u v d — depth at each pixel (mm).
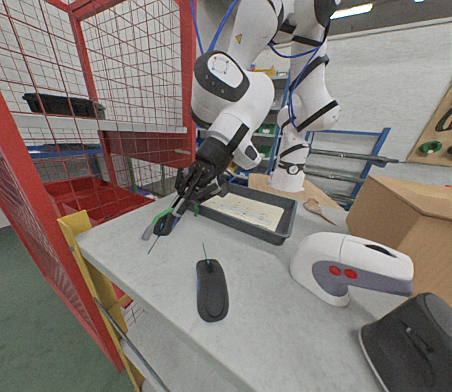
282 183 717
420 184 296
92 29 1589
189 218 352
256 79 302
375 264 153
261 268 237
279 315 178
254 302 189
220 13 3201
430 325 117
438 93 1502
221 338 154
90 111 698
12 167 286
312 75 511
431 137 1594
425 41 1440
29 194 314
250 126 303
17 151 286
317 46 464
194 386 370
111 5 709
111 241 266
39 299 968
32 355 741
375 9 3037
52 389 653
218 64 269
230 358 141
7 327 830
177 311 173
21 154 291
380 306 197
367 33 1581
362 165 1962
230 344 150
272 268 239
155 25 2126
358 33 1610
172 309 175
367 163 1889
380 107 1718
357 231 316
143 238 262
